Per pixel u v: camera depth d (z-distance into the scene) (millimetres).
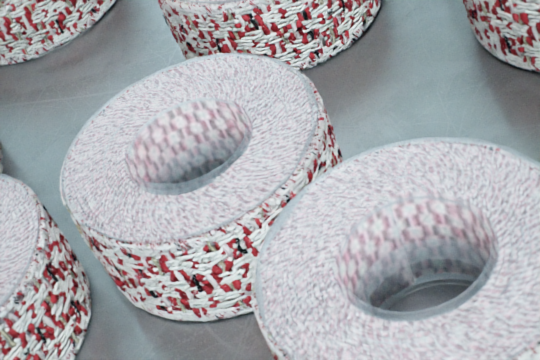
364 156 317
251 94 356
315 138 329
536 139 358
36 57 494
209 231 314
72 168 356
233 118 366
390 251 314
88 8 495
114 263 336
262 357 325
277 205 318
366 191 306
